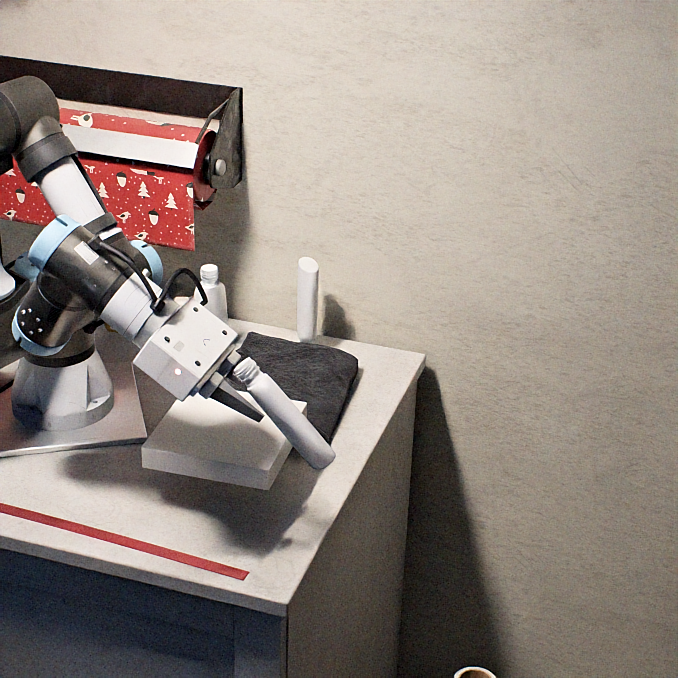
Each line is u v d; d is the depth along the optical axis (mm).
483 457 1914
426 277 1809
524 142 1677
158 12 1755
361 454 1613
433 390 1889
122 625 1485
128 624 1481
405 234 1790
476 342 1831
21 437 1606
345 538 1608
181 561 1418
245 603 1383
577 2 1577
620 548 1911
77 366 1610
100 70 1818
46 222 1804
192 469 1453
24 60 1849
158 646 1482
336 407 1671
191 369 1296
